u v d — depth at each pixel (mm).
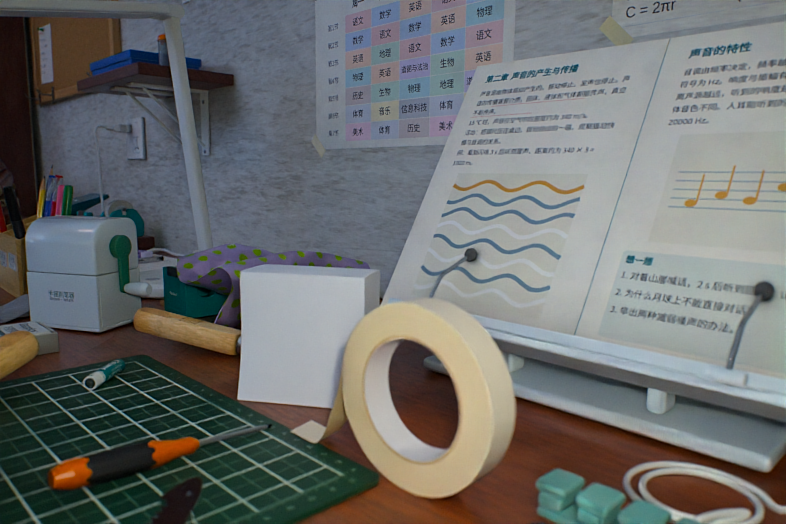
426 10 702
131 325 637
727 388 314
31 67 1795
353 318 410
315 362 420
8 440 354
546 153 494
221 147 1061
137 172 1324
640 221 416
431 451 312
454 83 684
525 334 402
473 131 559
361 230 822
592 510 266
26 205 1788
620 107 467
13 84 1730
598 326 403
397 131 754
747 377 308
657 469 325
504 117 542
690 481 319
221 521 274
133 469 307
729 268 366
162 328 533
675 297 379
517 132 524
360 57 788
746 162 387
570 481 284
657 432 361
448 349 280
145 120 1270
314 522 279
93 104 1470
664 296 384
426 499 300
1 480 307
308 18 857
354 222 830
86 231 590
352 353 324
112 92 1106
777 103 391
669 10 514
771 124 387
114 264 612
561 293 431
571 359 382
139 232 1234
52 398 420
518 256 468
